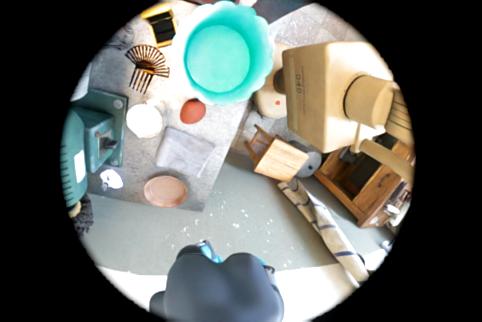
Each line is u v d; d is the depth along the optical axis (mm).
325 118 475
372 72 414
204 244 149
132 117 327
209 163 518
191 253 115
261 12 299
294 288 485
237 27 322
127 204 529
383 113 344
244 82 392
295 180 1118
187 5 292
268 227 713
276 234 692
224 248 537
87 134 274
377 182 1008
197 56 354
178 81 376
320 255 667
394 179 874
